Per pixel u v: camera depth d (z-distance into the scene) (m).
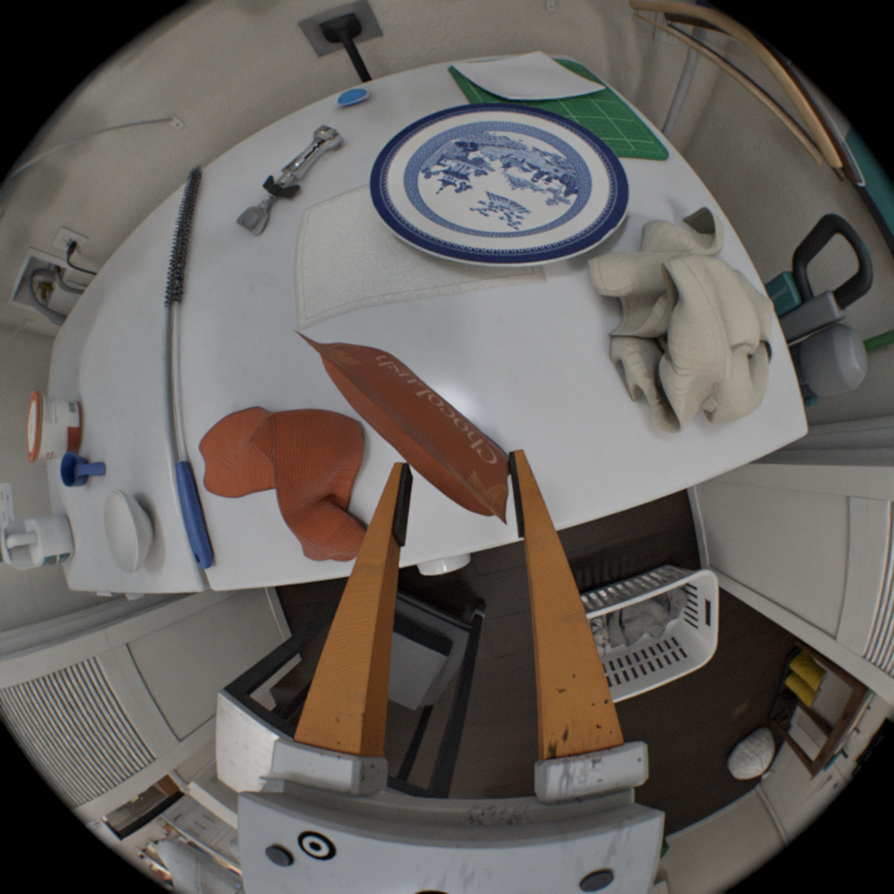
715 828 0.671
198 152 0.374
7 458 0.331
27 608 0.283
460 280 0.285
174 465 0.341
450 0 0.167
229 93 0.265
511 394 0.278
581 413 0.270
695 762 1.031
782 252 0.453
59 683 0.241
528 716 1.209
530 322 0.276
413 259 0.292
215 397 0.323
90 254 0.411
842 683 0.502
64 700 0.221
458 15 0.213
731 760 0.894
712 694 1.063
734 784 0.911
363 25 0.210
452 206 0.277
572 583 0.087
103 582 0.376
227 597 1.067
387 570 0.103
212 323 0.328
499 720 1.227
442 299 0.288
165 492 0.336
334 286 0.303
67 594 0.480
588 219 0.247
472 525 0.281
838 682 0.549
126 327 0.365
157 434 0.340
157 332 0.347
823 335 0.245
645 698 1.129
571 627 0.077
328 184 0.310
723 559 0.924
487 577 1.249
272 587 1.350
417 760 1.278
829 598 0.358
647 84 0.352
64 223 0.247
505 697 1.227
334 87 0.363
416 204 0.276
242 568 0.316
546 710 0.063
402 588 1.295
